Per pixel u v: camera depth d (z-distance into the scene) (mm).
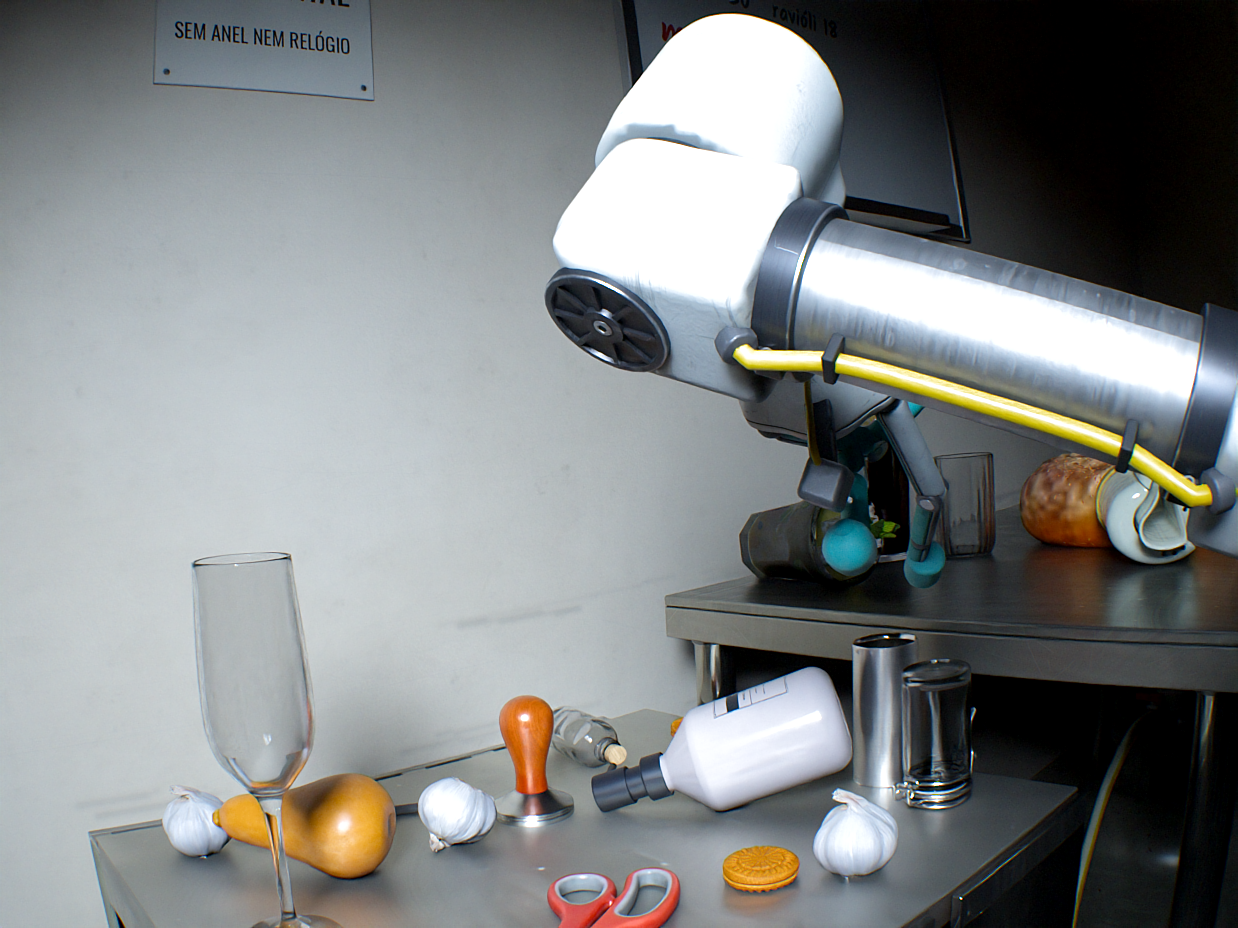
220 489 804
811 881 519
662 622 1059
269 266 840
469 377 945
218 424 807
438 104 945
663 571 1064
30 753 694
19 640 700
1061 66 1809
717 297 299
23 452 714
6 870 669
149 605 762
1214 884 497
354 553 868
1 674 688
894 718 647
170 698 765
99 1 760
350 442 873
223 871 595
